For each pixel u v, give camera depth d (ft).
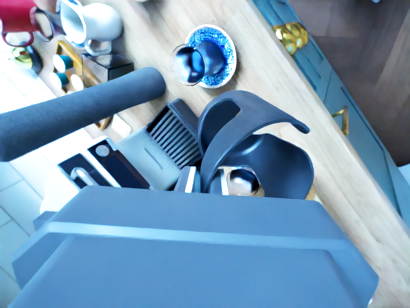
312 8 3.439
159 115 1.677
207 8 1.298
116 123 2.151
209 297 0.166
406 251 1.462
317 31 3.548
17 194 1.896
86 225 0.216
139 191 0.278
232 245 0.217
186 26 1.406
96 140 1.173
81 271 0.178
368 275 0.232
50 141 1.086
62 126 1.097
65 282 0.168
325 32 3.508
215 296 0.167
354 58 3.499
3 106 2.095
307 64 2.248
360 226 1.526
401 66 3.295
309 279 0.187
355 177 1.380
